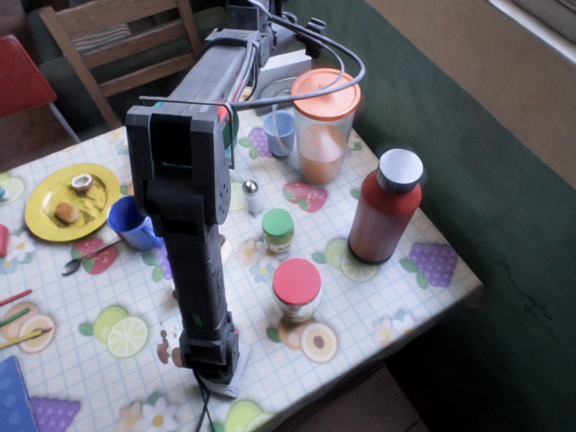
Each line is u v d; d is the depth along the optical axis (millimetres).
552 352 704
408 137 808
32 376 648
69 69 1315
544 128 514
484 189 672
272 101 361
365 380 921
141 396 630
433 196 822
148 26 1685
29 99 1080
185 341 509
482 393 1030
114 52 1122
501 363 878
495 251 720
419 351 1312
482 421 1110
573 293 598
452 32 584
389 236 623
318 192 826
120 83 1196
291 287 595
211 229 415
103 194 827
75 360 660
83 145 902
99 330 685
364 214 602
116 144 902
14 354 666
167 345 669
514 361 828
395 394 904
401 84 751
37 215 791
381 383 917
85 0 1803
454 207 773
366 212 591
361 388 912
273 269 738
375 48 775
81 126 1473
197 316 480
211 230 415
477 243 758
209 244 413
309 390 631
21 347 672
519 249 661
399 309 695
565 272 594
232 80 430
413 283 720
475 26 543
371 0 720
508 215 647
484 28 531
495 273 750
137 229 683
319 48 624
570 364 675
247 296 712
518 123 549
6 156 1862
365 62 829
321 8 894
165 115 344
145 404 624
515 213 631
